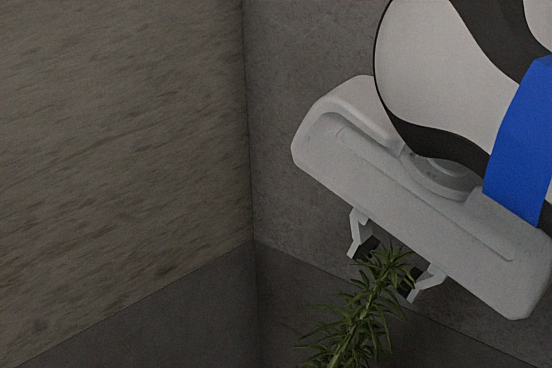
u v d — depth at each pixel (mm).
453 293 944
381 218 682
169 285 1054
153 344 1062
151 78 955
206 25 988
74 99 895
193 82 997
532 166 393
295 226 1075
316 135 684
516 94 396
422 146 469
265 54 1014
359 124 651
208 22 989
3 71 833
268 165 1072
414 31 453
